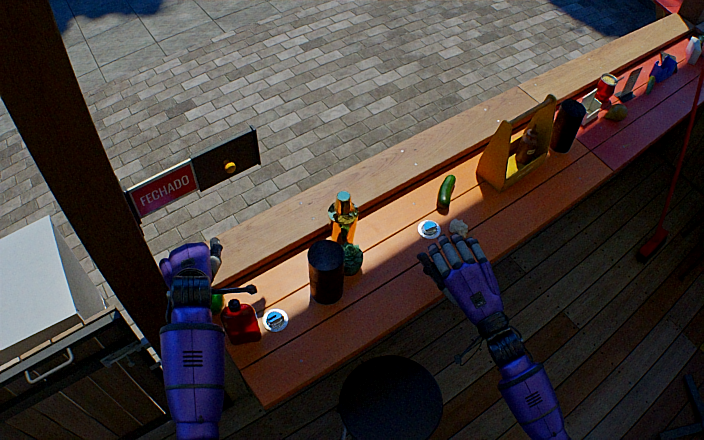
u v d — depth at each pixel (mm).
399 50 3924
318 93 3585
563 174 1933
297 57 3830
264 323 1529
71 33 4068
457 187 1872
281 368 1451
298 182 3106
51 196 2979
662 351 2494
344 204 1529
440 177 1897
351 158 3230
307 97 3558
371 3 4337
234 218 2932
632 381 2397
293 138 3323
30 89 791
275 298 1584
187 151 3227
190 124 3375
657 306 2661
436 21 4205
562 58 3998
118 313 1480
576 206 3085
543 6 4501
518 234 1758
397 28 4110
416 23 4168
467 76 3767
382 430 1556
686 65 2479
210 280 1226
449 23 4197
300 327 1531
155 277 1362
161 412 2134
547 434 1294
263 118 3421
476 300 1429
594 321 2606
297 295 1594
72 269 1889
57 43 770
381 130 3386
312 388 2368
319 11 4231
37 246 1762
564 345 2523
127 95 3549
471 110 2048
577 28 4319
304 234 1668
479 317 1430
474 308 1431
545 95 2134
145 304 1413
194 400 969
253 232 1665
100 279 2652
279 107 3490
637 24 4485
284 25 4087
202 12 4212
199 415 965
